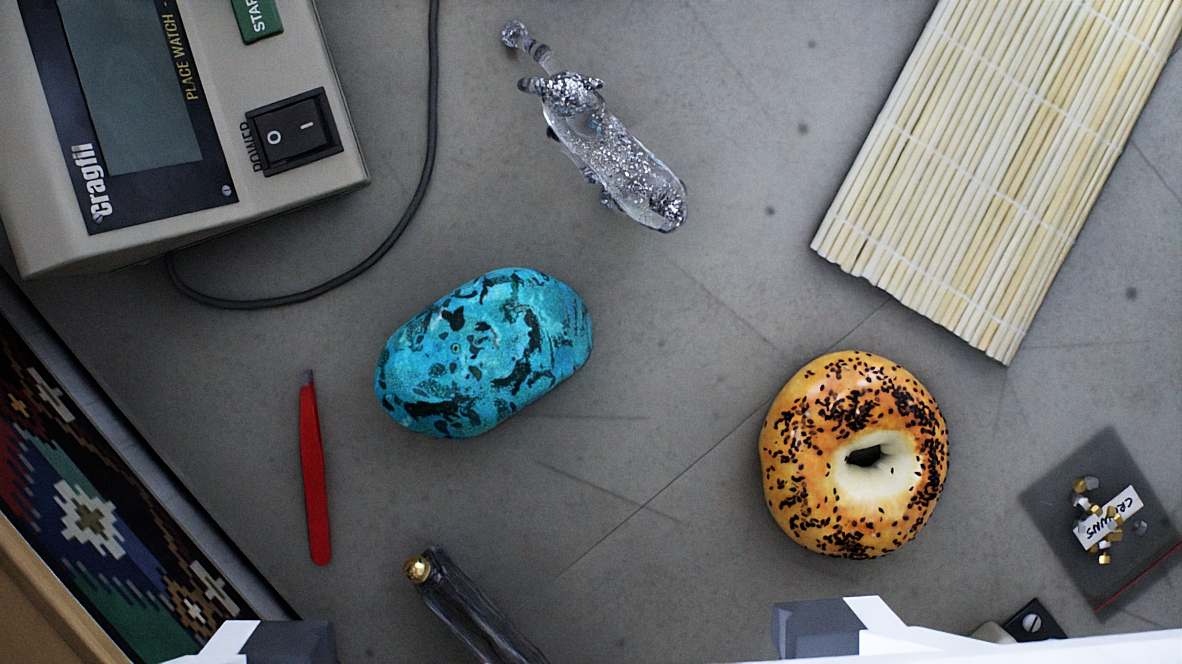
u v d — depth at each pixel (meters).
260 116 0.529
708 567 0.596
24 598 0.383
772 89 0.580
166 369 0.575
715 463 0.593
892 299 0.591
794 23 0.578
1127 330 0.598
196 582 0.531
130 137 0.479
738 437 0.592
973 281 0.581
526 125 0.575
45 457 0.488
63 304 0.570
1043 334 0.596
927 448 0.562
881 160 0.575
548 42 0.573
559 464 0.589
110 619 0.443
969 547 0.603
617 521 0.592
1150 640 0.115
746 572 0.598
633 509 0.592
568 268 0.582
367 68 0.569
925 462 0.562
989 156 0.579
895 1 0.580
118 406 0.575
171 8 0.512
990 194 0.580
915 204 0.577
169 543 0.535
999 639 0.579
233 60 0.526
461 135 0.574
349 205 0.574
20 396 0.506
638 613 0.596
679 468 0.592
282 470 0.582
